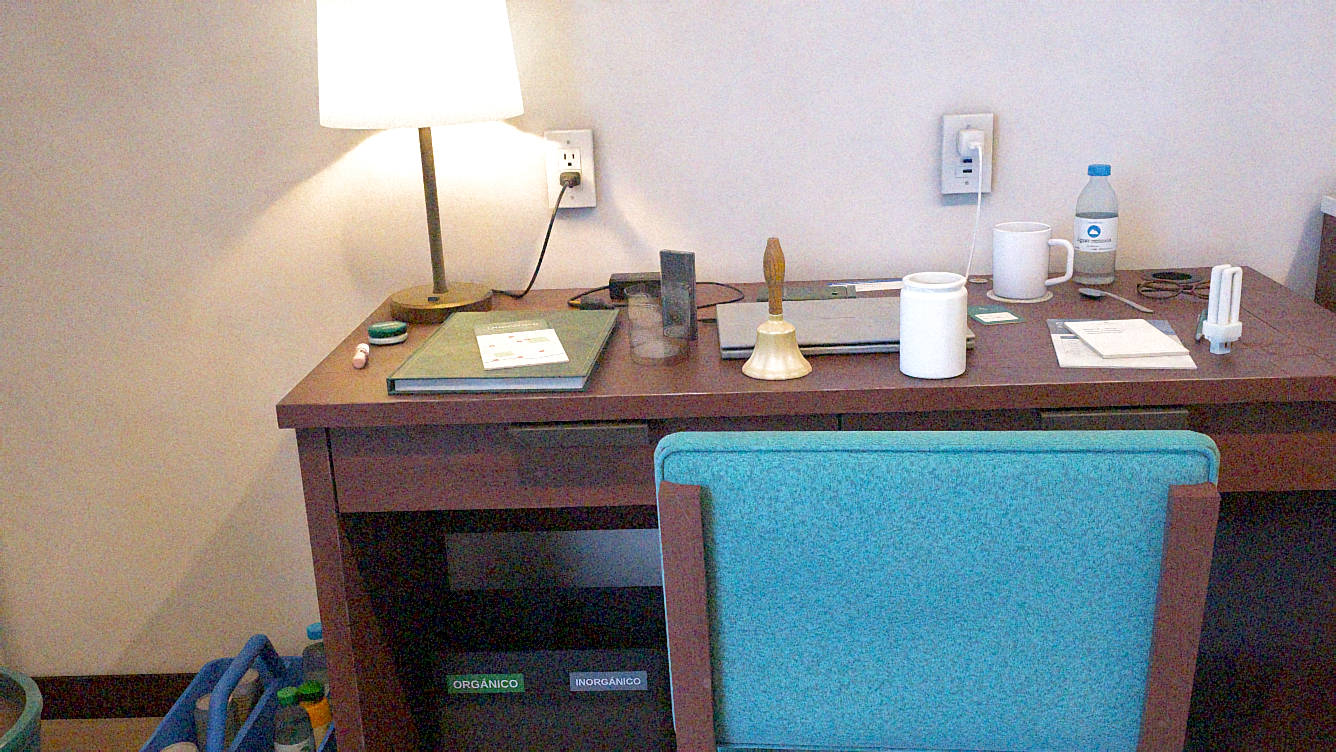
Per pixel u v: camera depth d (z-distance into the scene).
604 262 2.028
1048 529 1.052
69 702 2.287
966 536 1.065
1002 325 1.694
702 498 1.075
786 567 1.092
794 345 1.522
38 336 2.102
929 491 1.051
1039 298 1.813
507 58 1.765
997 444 1.035
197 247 2.048
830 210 1.990
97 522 2.196
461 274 2.043
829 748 1.187
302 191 2.014
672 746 1.894
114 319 2.088
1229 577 1.938
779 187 1.983
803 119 1.951
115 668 2.277
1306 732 1.695
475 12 1.702
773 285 1.505
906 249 2.003
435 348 1.628
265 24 1.942
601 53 1.934
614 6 1.914
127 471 2.166
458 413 1.493
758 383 1.498
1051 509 1.045
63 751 2.201
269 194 2.018
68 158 2.014
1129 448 1.023
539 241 2.022
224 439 2.142
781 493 1.062
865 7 1.900
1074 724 1.135
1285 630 1.748
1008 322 1.702
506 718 1.876
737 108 1.950
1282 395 1.448
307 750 2.007
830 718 1.164
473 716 1.877
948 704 1.143
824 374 1.521
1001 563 1.072
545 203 2.004
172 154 2.006
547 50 1.936
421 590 1.966
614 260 2.027
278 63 1.958
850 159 1.966
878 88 1.933
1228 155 1.942
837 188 1.979
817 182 1.978
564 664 1.844
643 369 1.572
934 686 1.136
